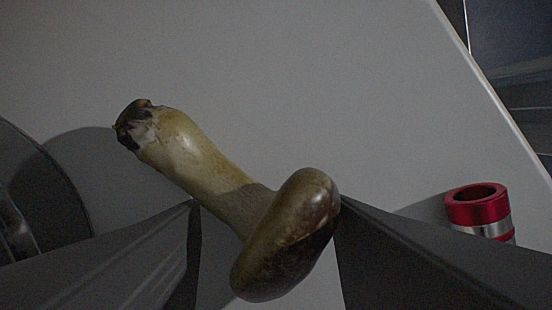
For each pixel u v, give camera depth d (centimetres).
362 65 9.7
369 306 7.1
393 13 9.5
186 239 8.1
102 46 9.2
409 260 5.3
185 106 9.7
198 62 9.4
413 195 10.6
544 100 17.6
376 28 9.5
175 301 7.3
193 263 8.7
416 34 9.6
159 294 6.4
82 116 9.5
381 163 10.4
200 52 9.4
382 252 6.3
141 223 6.9
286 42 9.4
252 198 8.4
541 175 10.8
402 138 10.2
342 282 9.1
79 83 9.4
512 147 10.5
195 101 9.6
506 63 98.1
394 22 9.5
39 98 9.4
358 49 9.6
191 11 9.1
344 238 8.7
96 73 9.3
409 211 10.8
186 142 8.4
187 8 9.1
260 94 9.7
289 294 11.1
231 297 11.0
